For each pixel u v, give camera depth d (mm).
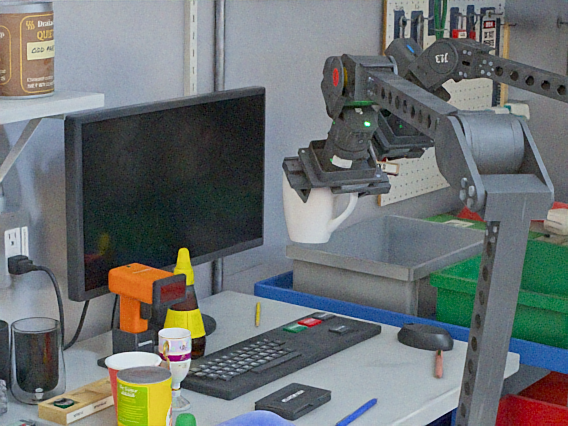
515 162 1314
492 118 1312
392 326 2383
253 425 1864
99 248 2113
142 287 2052
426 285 2481
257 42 2550
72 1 2122
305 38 2676
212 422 1927
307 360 2160
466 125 1301
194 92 2408
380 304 2484
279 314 2444
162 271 2091
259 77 2580
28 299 2199
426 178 3171
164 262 2253
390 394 2047
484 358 1350
